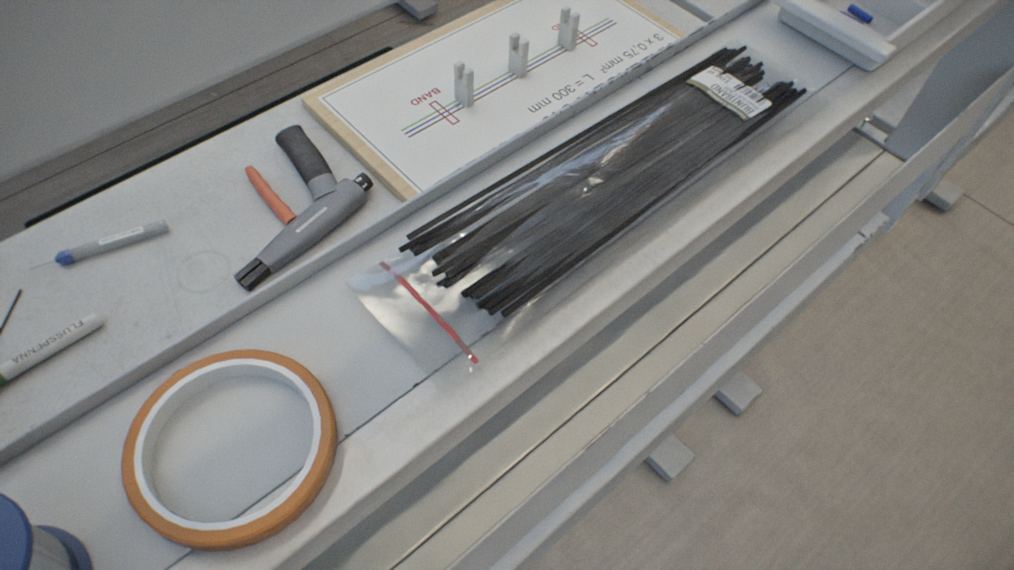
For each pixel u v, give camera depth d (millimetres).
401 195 746
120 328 656
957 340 1752
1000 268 1890
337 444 329
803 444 1578
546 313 375
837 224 538
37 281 682
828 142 479
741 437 1583
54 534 298
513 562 577
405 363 354
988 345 1747
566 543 1436
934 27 537
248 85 2194
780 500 1503
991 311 1807
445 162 773
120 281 686
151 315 665
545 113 824
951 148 754
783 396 1645
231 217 737
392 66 862
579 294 382
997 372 1704
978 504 1513
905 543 1460
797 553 1441
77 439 325
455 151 783
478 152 784
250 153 791
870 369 1696
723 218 422
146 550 298
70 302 670
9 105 91
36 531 269
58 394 616
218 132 2061
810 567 1426
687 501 1495
